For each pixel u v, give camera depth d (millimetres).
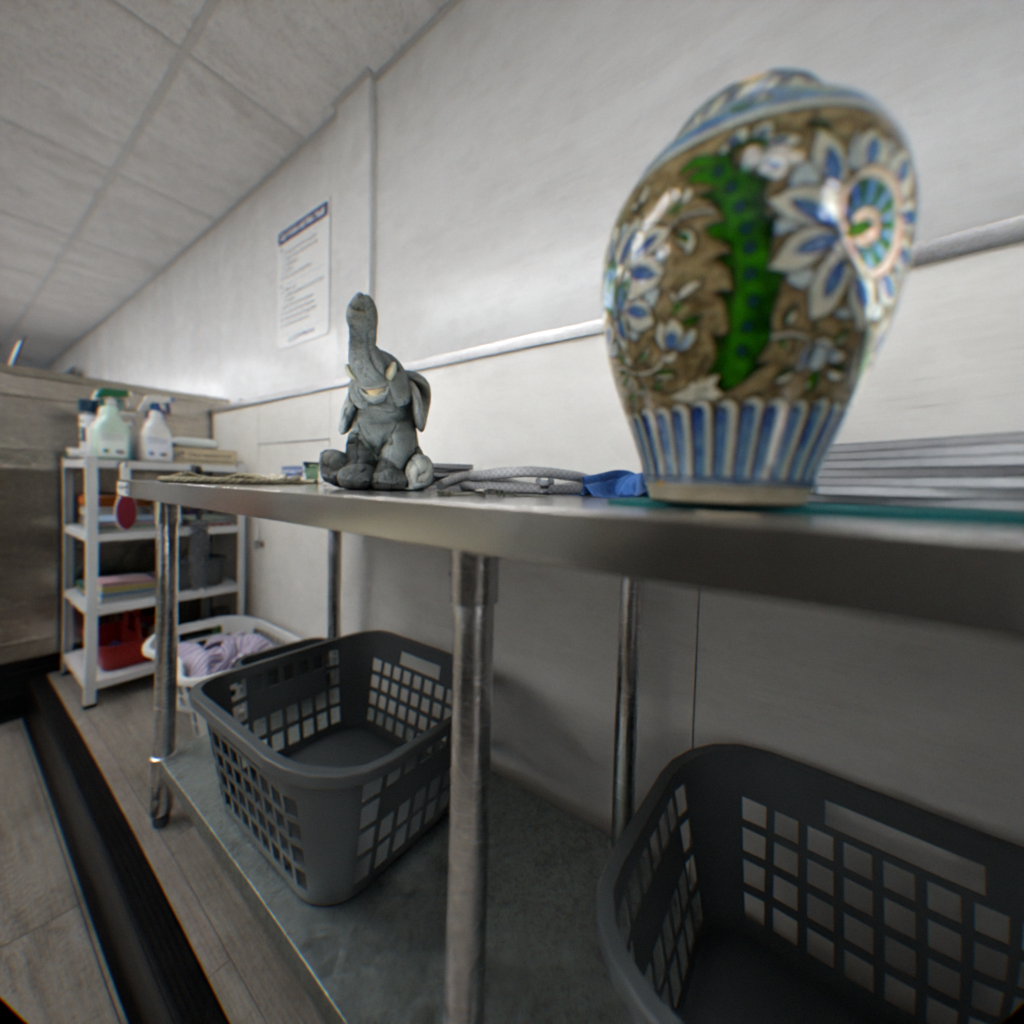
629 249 311
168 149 2372
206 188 2657
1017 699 569
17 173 2651
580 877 743
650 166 315
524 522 297
